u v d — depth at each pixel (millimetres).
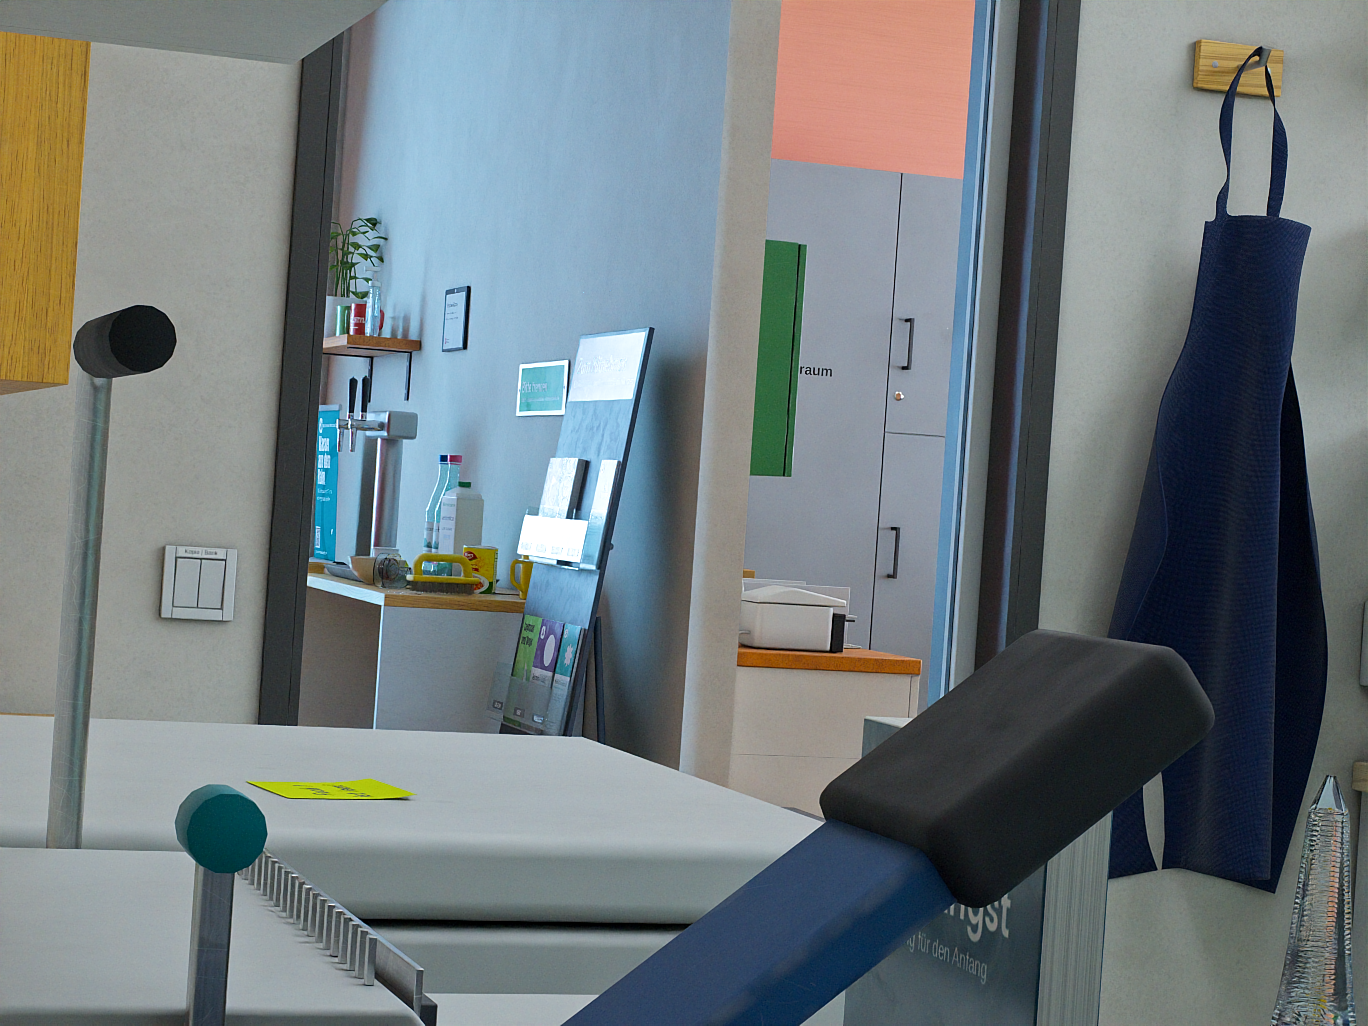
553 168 6333
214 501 3157
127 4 1167
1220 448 3504
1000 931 837
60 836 1273
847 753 5464
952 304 7557
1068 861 813
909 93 8172
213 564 3147
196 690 3156
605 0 6025
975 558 3547
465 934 1447
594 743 2022
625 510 5664
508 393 6580
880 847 675
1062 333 3490
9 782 1535
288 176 3174
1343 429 3622
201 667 3157
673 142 5518
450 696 5751
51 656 3103
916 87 8179
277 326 3175
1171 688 667
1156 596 3529
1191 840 3527
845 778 714
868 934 652
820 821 1614
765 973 647
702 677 5258
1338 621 3627
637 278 5685
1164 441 3497
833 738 5454
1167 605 3533
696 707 5256
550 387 6223
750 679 5396
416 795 1607
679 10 5535
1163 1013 3560
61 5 1181
